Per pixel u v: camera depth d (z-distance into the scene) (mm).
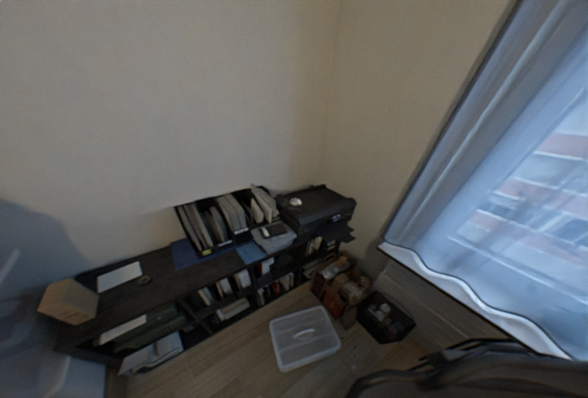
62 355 738
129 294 840
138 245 1029
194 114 806
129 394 1025
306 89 1009
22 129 588
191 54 690
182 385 1060
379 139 948
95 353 777
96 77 605
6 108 550
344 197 1278
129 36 591
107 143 713
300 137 1177
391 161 941
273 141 1091
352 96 978
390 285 1175
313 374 1112
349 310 1256
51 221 764
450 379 266
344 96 1016
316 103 1093
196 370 1117
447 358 421
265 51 807
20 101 556
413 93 758
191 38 666
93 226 856
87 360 801
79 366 755
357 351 1214
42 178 676
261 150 1084
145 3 570
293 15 784
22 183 657
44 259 831
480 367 266
